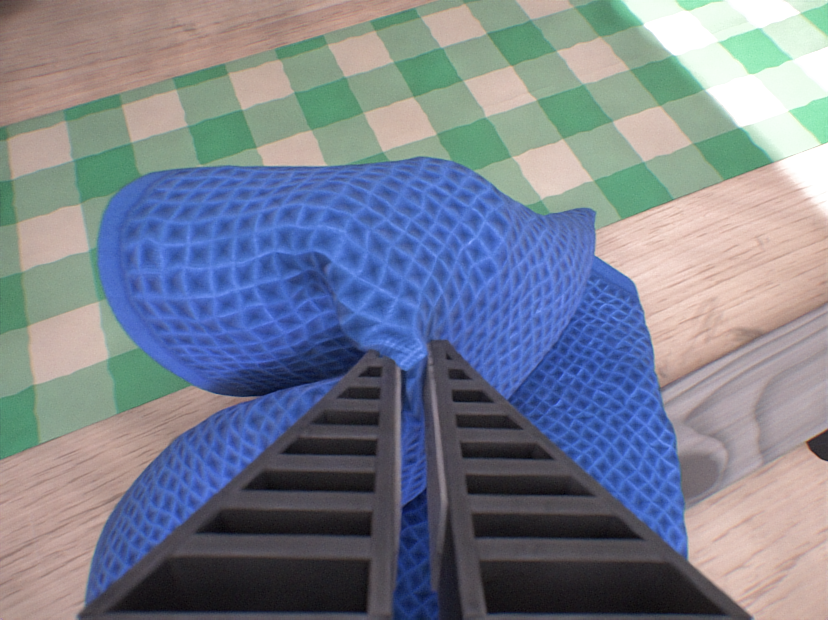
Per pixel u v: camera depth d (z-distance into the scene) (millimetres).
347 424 96
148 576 62
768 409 220
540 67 336
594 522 76
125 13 366
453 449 86
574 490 82
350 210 117
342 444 88
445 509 77
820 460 226
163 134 313
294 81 333
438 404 98
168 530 162
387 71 336
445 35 351
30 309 260
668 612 70
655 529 191
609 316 247
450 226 132
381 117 317
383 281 114
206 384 163
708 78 330
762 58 338
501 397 100
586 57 340
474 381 105
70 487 223
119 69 340
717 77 331
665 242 277
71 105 326
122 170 301
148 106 324
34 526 216
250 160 303
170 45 350
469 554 67
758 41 345
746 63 336
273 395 142
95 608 58
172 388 241
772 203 288
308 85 331
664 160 300
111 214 127
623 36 349
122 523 176
